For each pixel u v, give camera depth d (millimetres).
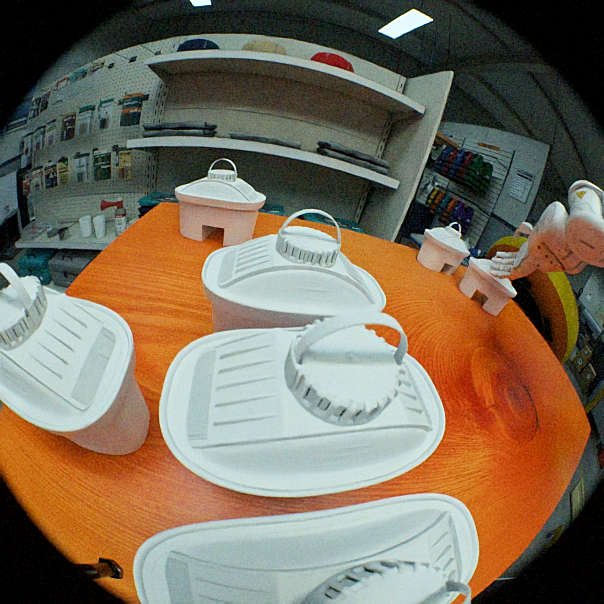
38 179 546
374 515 72
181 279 297
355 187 1128
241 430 81
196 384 105
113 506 79
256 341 115
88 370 83
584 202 105
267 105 809
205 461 78
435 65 2362
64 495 57
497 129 1807
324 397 79
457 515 68
